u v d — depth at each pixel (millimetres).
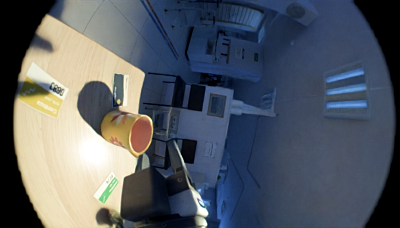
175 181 78
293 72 1497
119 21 531
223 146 1830
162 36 1319
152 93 1533
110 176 193
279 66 1973
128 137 159
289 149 1464
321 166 763
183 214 55
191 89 1702
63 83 69
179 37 1932
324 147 787
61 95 69
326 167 686
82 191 102
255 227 1549
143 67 1150
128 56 839
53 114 59
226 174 5354
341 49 435
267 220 1332
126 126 165
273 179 1674
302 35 1071
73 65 78
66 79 73
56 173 55
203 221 60
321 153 814
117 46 652
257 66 2853
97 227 103
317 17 592
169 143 137
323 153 783
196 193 85
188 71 3347
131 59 898
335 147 626
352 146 405
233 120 6333
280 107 1921
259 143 2646
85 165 124
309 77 1107
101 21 369
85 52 92
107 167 187
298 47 1254
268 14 2146
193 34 2447
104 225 127
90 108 136
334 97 653
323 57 766
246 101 4340
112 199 187
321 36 681
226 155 6513
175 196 67
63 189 60
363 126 295
